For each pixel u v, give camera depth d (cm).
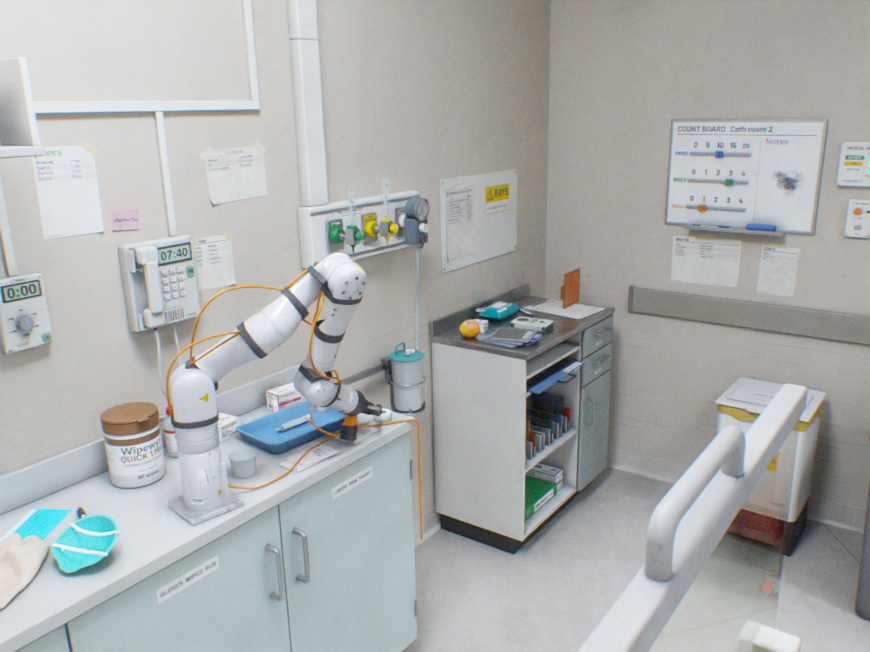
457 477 319.9
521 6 330.5
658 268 352.0
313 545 201.0
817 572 300.3
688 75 323.8
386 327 286.8
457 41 296.4
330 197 252.1
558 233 376.8
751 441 72.5
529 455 310.3
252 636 187.4
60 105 174.2
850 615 275.0
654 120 336.6
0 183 166.3
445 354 307.5
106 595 150.5
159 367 199.2
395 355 274.9
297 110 232.6
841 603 281.6
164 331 207.4
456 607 282.7
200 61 204.1
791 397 83.1
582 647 45.5
